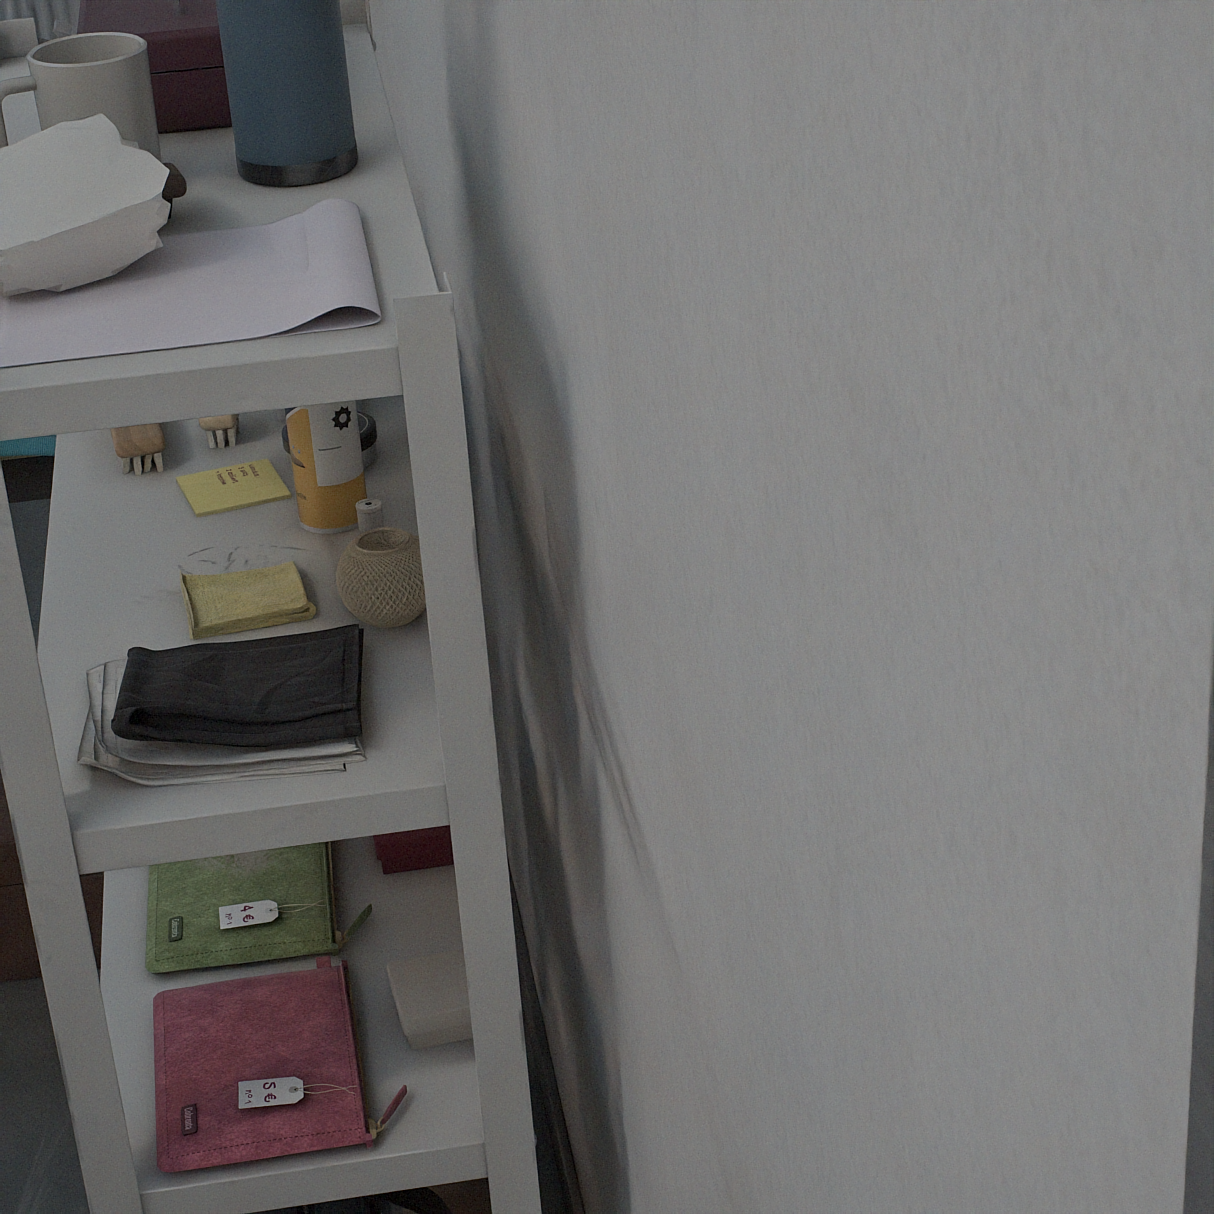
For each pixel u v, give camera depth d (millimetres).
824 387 787
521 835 2564
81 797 1644
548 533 1818
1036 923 616
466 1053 1856
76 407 1482
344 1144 1761
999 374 587
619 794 1556
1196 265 451
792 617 892
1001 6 549
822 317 777
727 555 1019
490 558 2497
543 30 1439
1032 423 566
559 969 2266
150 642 1824
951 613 662
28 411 1478
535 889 2454
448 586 1569
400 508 1996
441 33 2251
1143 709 513
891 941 792
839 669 820
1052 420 550
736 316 928
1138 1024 543
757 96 835
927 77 618
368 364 1498
